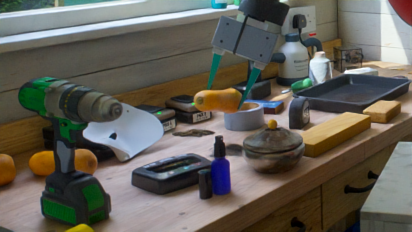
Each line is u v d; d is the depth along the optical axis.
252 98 1.750
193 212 1.074
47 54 1.421
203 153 1.361
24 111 1.387
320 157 1.334
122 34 1.586
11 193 1.156
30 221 1.043
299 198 1.291
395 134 1.561
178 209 1.086
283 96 1.833
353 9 2.359
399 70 2.171
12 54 1.354
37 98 1.017
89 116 0.969
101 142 1.309
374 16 2.318
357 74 1.954
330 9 2.355
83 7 1.505
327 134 1.389
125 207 1.095
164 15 1.669
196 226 1.023
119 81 1.590
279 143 1.233
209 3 1.836
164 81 1.713
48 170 1.212
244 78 1.955
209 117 1.609
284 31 2.110
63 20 1.452
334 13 2.380
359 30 2.360
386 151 1.591
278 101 1.701
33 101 1.022
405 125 1.603
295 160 1.247
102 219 1.049
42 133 1.406
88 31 1.427
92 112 0.966
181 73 1.762
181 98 1.610
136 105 1.617
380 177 1.188
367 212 1.045
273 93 1.867
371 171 1.527
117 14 1.573
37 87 1.026
